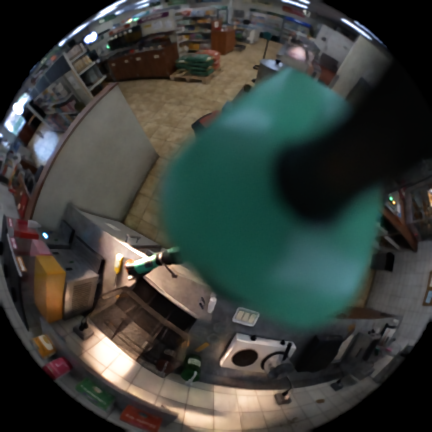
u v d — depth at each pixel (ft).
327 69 10.971
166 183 0.272
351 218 0.266
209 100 7.071
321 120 0.334
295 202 0.250
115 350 1.482
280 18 7.223
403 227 2.696
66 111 3.775
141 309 1.754
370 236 0.258
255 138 0.299
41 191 1.610
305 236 0.255
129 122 3.527
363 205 0.276
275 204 0.266
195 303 2.239
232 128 0.303
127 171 4.568
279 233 0.255
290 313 0.223
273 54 10.099
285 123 0.317
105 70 7.440
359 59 1.693
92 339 1.365
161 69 6.773
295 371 1.821
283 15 6.302
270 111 0.325
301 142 0.194
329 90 0.403
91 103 2.025
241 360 1.746
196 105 6.939
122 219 5.300
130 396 0.493
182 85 7.490
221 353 2.003
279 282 0.235
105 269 2.276
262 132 0.304
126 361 1.376
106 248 2.371
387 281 3.915
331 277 0.237
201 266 0.245
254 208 0.263
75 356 0.548
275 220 0.260
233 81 7.714
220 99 7.117
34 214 1.509
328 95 0.387
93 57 5.251
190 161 0.280
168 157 6.100
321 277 0.237
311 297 0.228
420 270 1.870
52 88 1.840
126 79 7.955
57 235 2.115
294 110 0.334
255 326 2.157
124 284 2.241
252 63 8.797
